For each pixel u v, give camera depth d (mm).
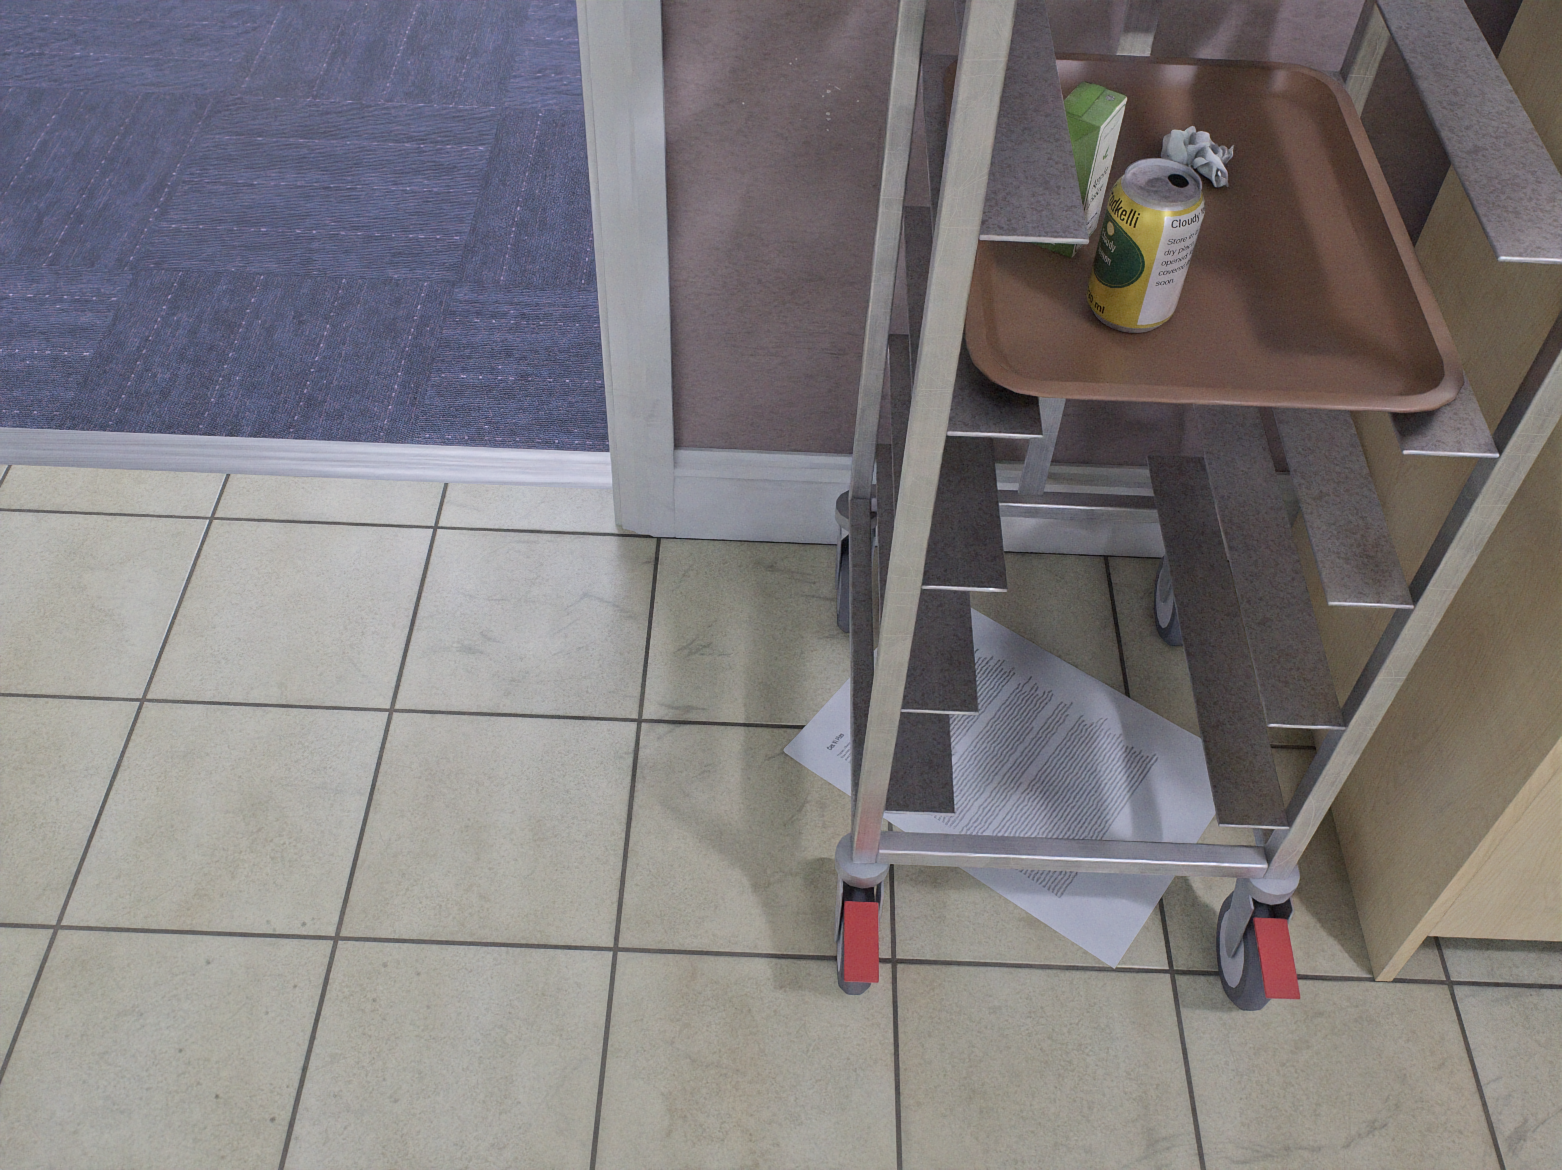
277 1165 1430
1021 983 1577
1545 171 961
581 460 2066
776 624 1888
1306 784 1362
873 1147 1459
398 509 1998
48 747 1733
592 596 1909
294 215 2418
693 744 1764
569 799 1709
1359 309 1118
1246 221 1188
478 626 1871
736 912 1621
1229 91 1310
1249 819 1404
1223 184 1209
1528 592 1304
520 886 1634
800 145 1543
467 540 1966
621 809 1702
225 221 2402
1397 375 1070
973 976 1581
